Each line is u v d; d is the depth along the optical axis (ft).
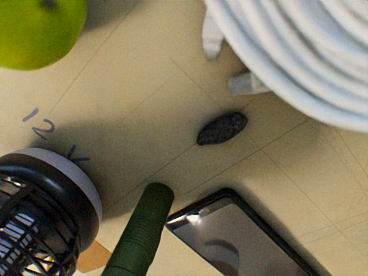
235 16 0.274
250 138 0.555
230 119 0.515
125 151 0.652
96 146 0.667
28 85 0.617
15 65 0.373
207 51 0.446
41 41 0.358
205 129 0.542
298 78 0.287
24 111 0.664
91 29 0.509
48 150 0.671
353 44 0.268
